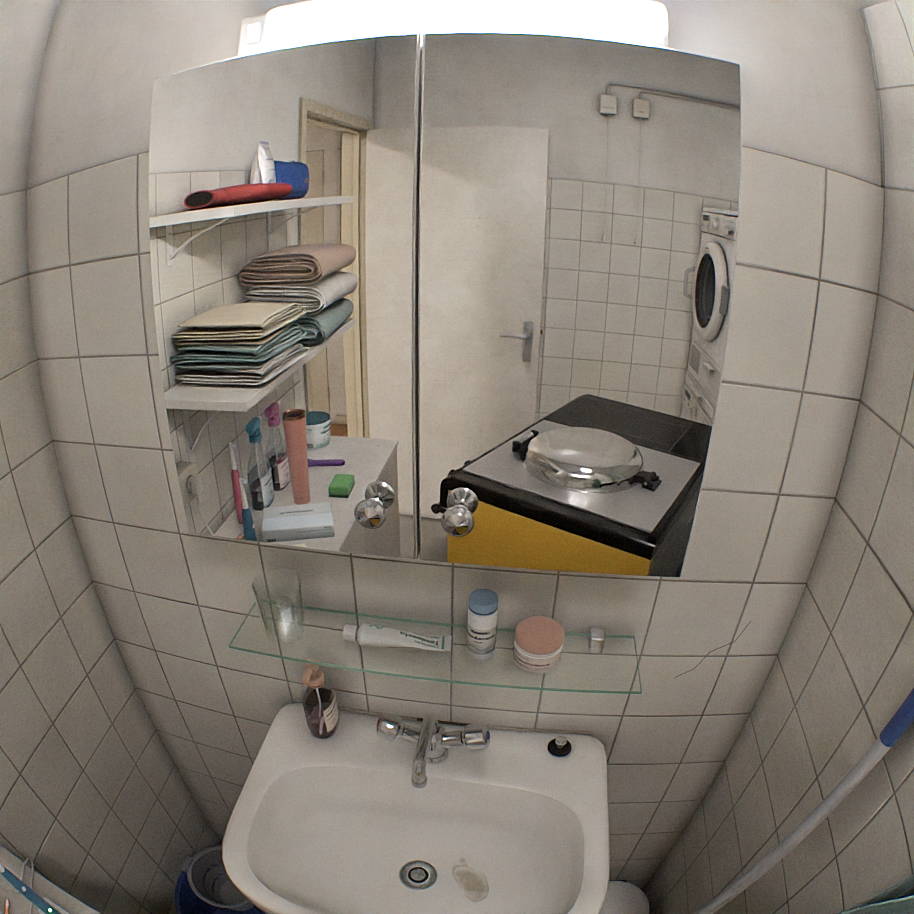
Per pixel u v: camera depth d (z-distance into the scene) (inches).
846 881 17.18
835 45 18.61
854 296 24.35
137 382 31.27
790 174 22.43
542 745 37.87
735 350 26.64
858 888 15.77
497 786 34.95
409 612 35.66
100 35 21.93
